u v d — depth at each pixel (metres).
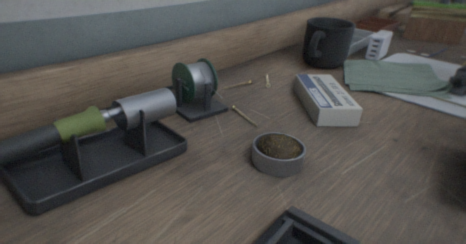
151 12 0.546
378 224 0.350
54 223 0.325
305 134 0.489
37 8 0.430
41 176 0.372
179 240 0.314
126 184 0.374
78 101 0.478
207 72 0.506
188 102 0.508
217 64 0.666
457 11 0.885
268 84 0.622
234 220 0.338
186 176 0.391
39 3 0.430
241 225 0.334
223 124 0.498
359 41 0.823
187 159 0.419
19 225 0.322
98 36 0.495
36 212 0.328
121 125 0.405
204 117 0.506
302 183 0.395
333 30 0.675
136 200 0.354
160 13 0.559
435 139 0.501
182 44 0.580
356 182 0.404
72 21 0.463
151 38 0.562
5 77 0.411
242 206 0.356
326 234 0.294
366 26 0.956
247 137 0.472
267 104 0.564
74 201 0.349
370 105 0.585
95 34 0.491
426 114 0.567
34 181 0.365
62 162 0.394
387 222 0.353
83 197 0.354
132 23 0.528
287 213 0.312
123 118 0.411
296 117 0.532
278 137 0.421
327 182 0.400
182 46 0.582
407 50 0.855
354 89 0.633
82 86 0.474
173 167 0.404
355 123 0.514
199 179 0.388
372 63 0.733
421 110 0.579
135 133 0.411
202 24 0.636
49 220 0.328
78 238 0.311
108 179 0.365
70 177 0.373
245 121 0.510
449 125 0.540
